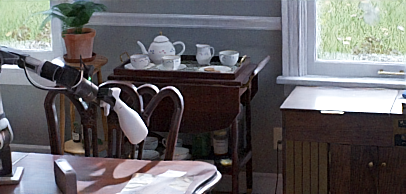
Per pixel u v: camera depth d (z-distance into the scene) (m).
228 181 6.085
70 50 5.753
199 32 5.938
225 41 5.913
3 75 6.277
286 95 5.883
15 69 6.193
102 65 5.754
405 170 5.321
